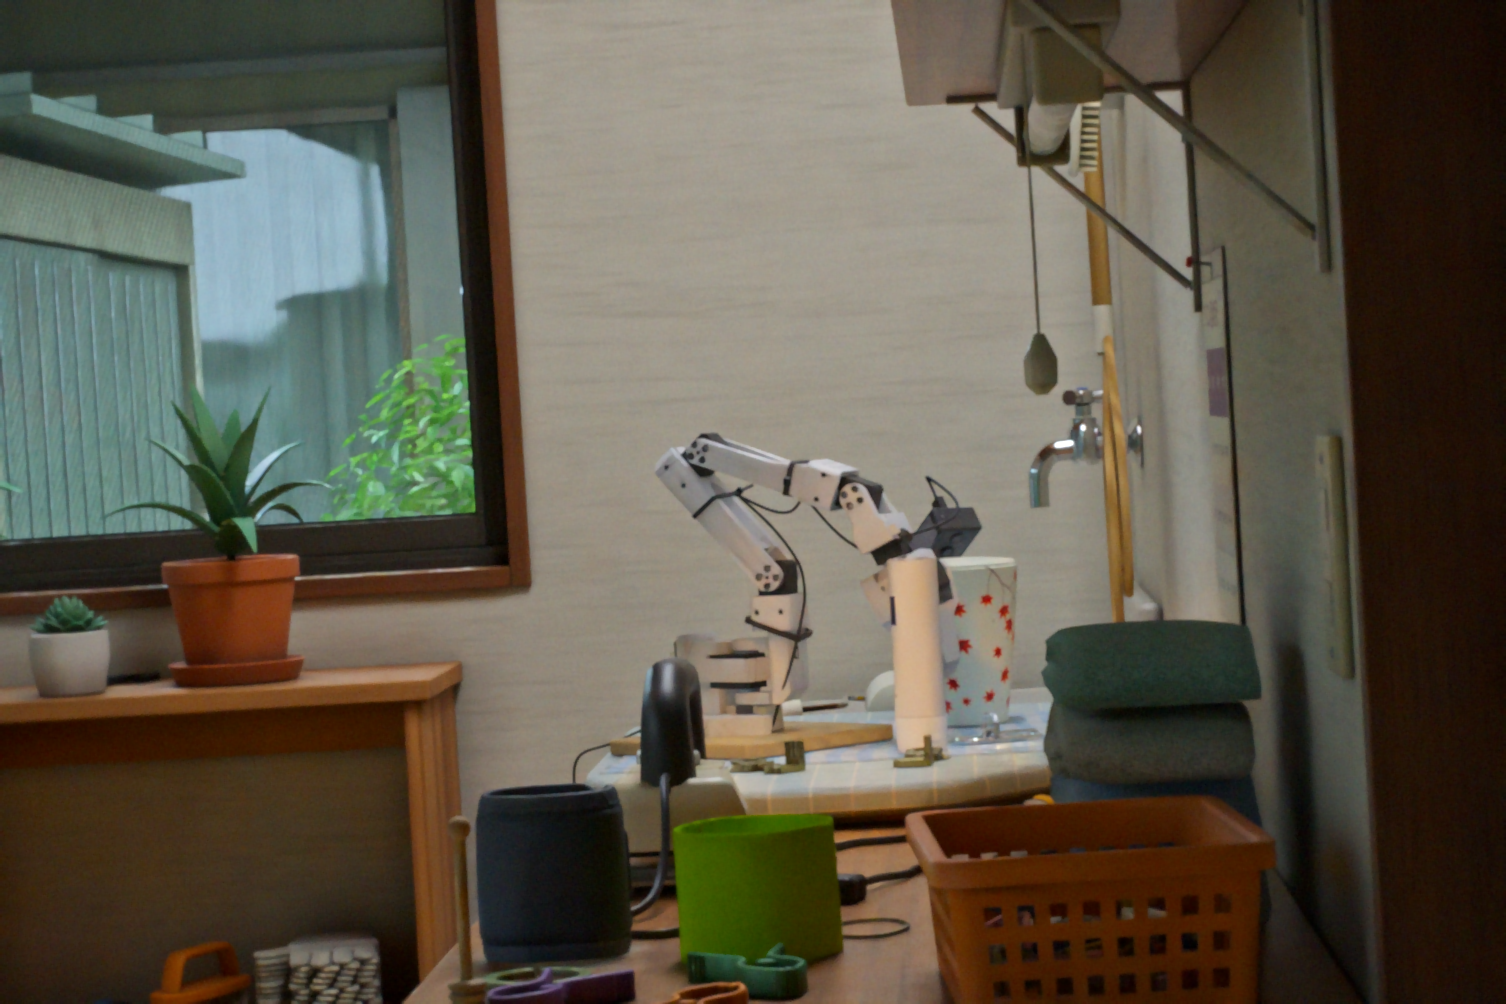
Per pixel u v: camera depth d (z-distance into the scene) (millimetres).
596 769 3067
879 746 3115
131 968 4298
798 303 4236
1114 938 1898
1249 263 2412
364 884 4281
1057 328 4222
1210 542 2943
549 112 4245
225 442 4159
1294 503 2190
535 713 4265
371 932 4250
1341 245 1774
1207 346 2797
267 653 4089
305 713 4265
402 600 4269
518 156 4249
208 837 4289
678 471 3152
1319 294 1973
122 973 4298
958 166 4223
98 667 4060
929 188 4225
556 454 4256
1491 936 1778
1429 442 1774
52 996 4303
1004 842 2117
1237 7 2314
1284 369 2204
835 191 4231
